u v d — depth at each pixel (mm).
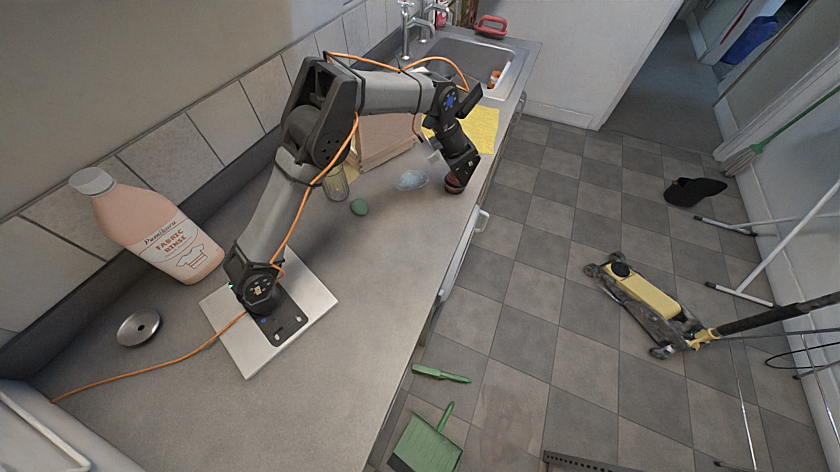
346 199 739
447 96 491
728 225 1854
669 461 1158
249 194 741
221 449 437
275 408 469
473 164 673
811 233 1539
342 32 910
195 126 601
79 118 444
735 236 1834
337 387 489
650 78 3039
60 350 512
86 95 442
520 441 1185
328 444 443
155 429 449
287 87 784
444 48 1373
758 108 2205
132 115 502
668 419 1243
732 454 1176
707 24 3431
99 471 372
